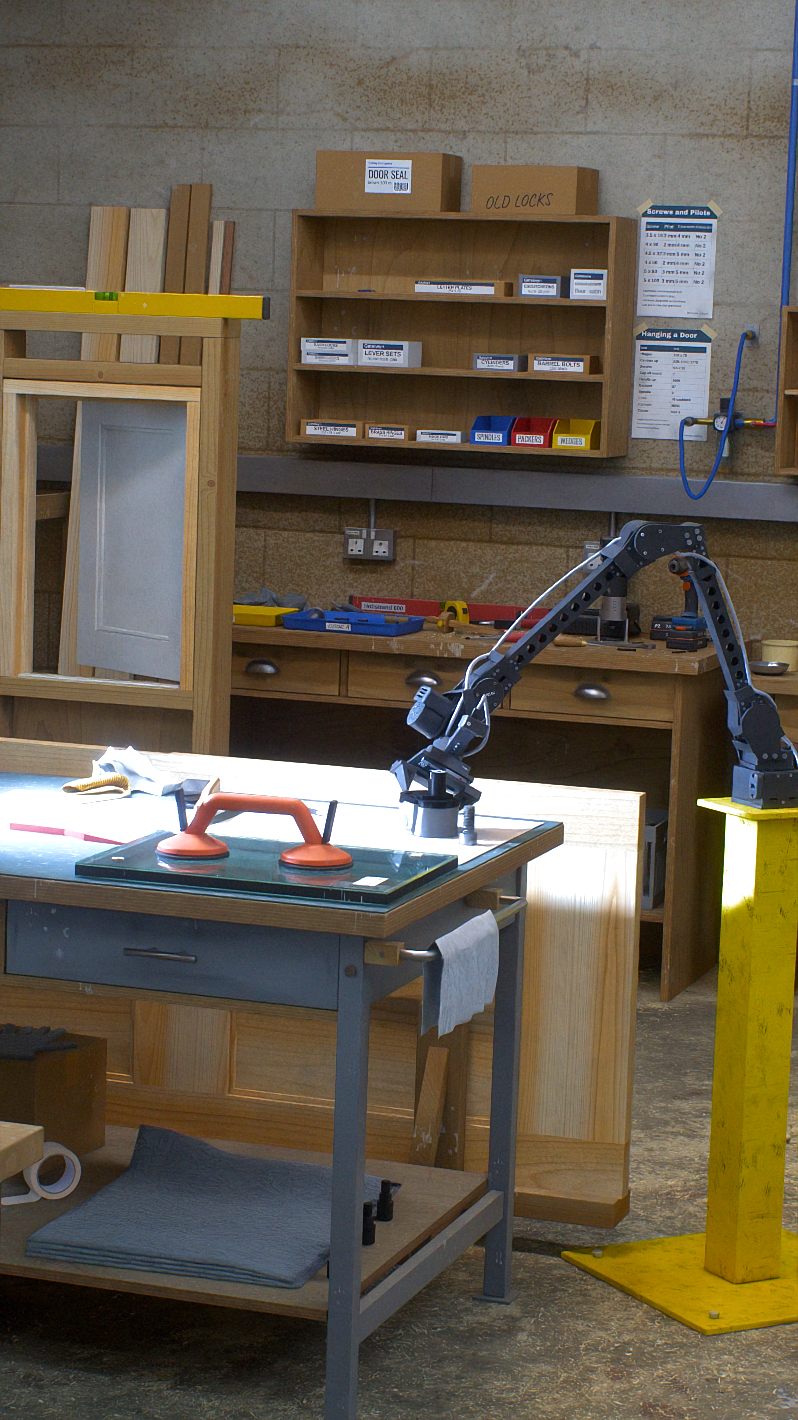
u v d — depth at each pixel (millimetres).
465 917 5179
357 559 8774
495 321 8556
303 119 8688
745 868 5573
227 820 5377
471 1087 5877
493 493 8515
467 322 8583
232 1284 4878
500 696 5380
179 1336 5288
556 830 5452
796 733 8005
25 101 8963
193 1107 6057
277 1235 5081
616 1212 5774
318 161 8460
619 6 8356
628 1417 4975
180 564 7277
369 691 8223
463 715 5297
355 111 8635
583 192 8285
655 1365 5228
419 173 8378
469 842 5204
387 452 8710
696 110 8317
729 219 8319
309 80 8670
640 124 8371
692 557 5480
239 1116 6026
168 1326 5341
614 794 5705
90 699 7274
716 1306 5513
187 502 7139
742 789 5587
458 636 8234
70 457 8926
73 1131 5544
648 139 8369
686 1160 6517
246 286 8797
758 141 8270
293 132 8702
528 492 8482
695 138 8326
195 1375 5100
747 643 8377
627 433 8463
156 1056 6072
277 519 8842
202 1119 6053
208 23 8751
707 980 8315
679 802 7982
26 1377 5063
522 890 5457
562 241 8469
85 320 7175
